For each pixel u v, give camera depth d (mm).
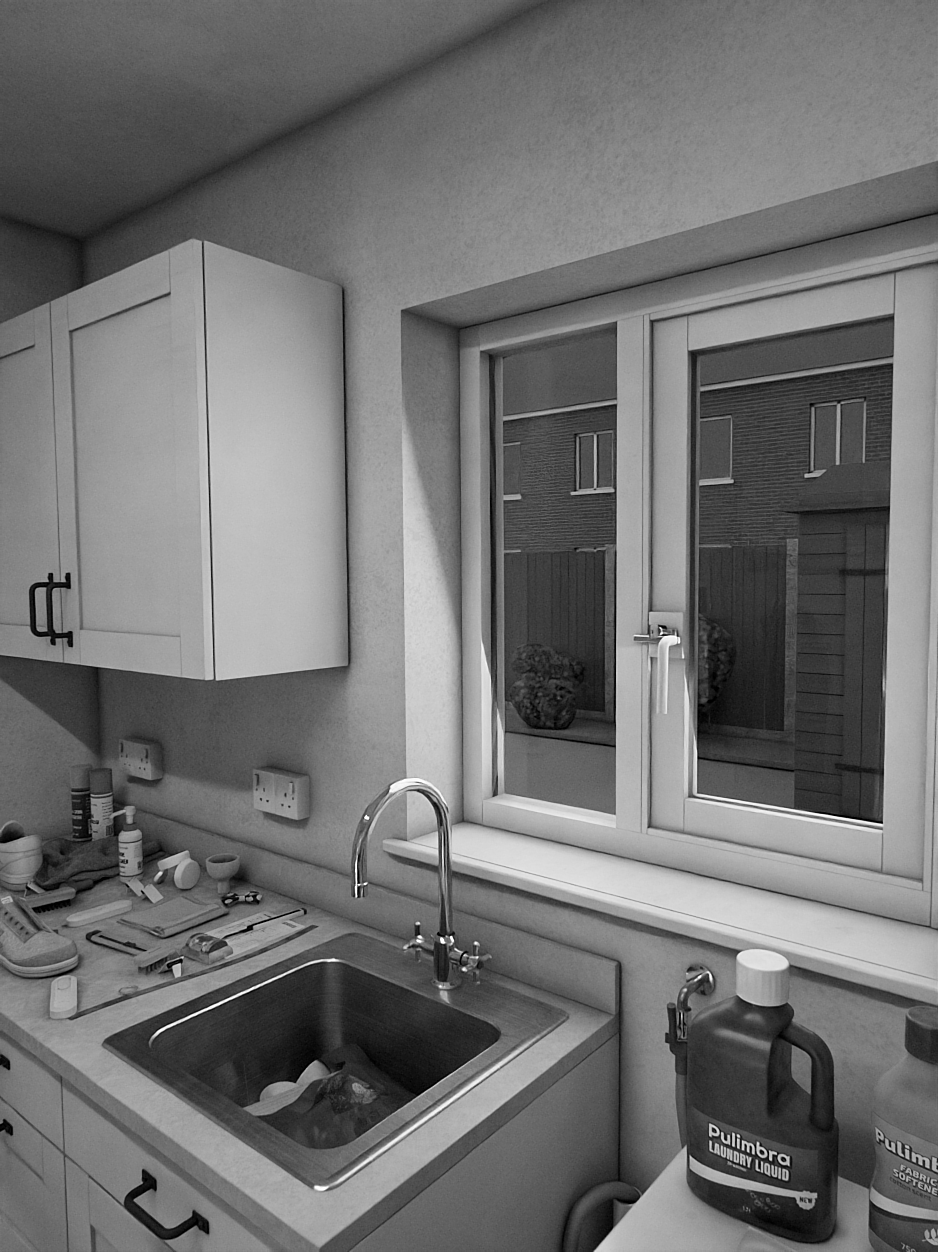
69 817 2284
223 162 1836
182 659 1476
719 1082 973
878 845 1252
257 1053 1421
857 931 1192
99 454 1630
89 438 1651
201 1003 1366
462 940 1512
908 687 1215
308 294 1575
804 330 1284
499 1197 1107
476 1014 1326
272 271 1512
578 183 1309
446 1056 1362
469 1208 1060
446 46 1438
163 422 1487
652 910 1272
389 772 1636
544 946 1400
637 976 1317
